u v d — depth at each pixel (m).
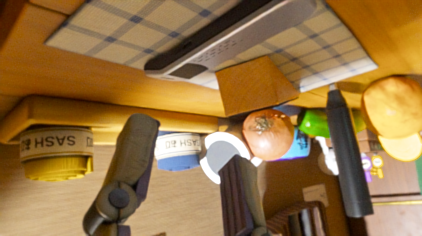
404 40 0.237
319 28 0.191
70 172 0.272
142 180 0.093
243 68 0.229
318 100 0.408
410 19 0.202
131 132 0.104
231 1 0.150
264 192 0.727
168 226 0.494
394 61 0.286
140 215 0.461
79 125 0.287
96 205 0.080
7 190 0.342
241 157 0.130
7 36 0.159
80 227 0.391
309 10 0.139
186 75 0.200
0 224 0.329
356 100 0.442
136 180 0.091
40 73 0.206
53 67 0.200
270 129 0.378
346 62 0.263
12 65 0.189
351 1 0.169
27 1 0.135
